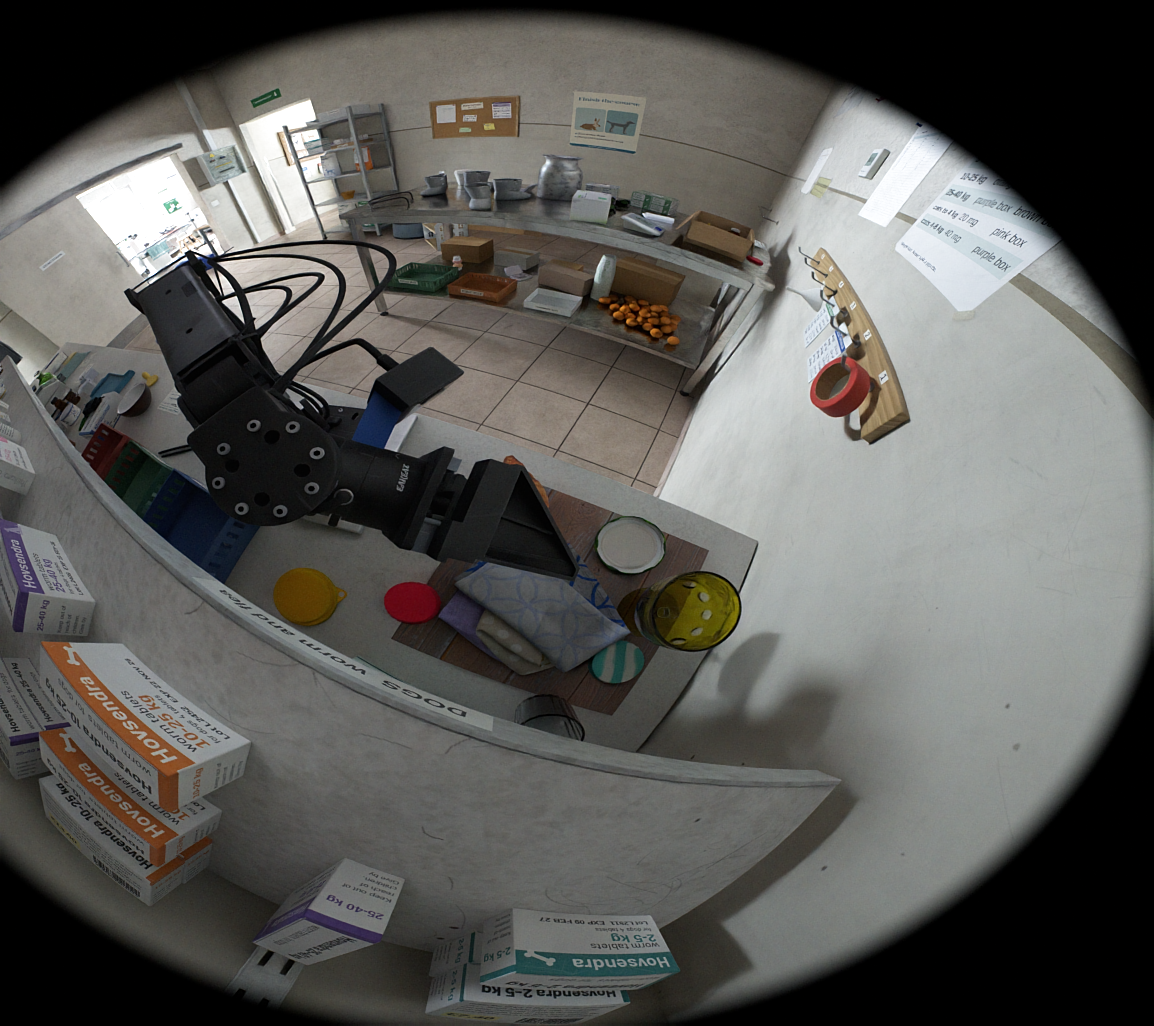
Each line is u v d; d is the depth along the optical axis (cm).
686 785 9.4
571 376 161.3
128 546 11.8
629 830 8.7
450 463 22.9
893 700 12.5
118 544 11.8
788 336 62.3
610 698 42.8
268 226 212.5
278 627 12.2
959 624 10.3
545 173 71.1
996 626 7.0
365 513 23.9
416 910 6.4
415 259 197.0
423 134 91.7
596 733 41.5
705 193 107.5
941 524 15.5
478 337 168.6
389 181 156.7
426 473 24.0
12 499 12.7
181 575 11.4
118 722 5.4
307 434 15.1
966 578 11.2
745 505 60.1
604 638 43.3
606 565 46.5
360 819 8.8
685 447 134.9
